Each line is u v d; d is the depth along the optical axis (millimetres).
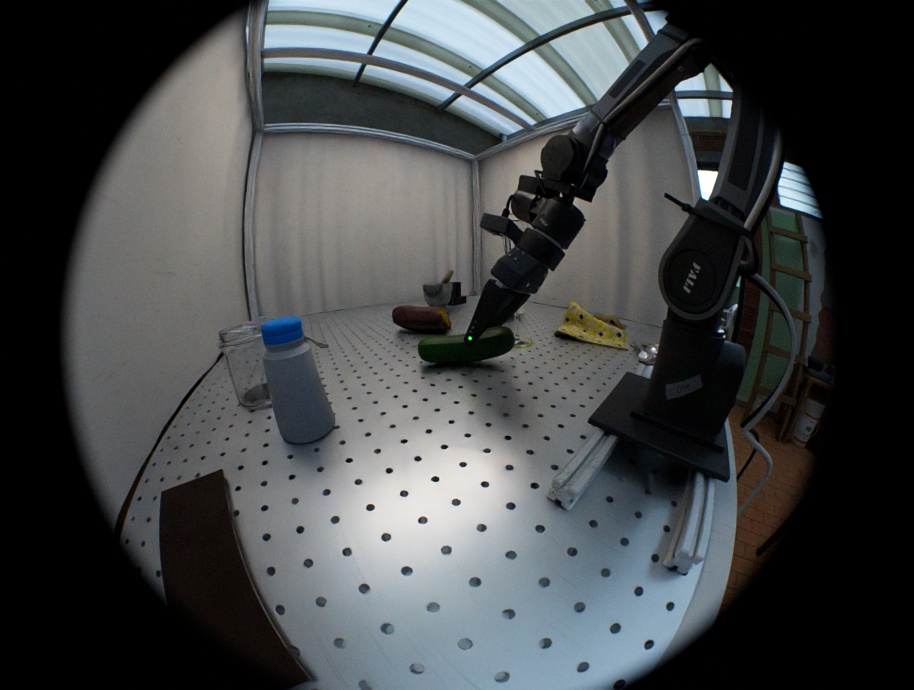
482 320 297
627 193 560
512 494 129
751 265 59
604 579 57
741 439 575
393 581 71
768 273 530
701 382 107
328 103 1092
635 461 133
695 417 113
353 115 1255
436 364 352
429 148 932
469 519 113
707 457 83
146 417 92
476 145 1991
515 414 222
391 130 1484
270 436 169
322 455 159
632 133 438
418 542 97
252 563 55
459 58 932
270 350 154
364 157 783
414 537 100
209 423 161
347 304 922
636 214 560
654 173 446
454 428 204
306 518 100
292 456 154
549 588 62
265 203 613
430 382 295
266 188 595
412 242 1036
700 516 53
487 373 318
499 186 1023
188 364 223
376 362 360
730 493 59
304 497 115
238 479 110
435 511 119
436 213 1069
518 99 1383
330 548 84
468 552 90
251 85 220
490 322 300
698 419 111
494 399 252
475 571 79
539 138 755
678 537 54
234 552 53
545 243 250
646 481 111
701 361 106
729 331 1781
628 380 216
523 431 195
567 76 907
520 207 292
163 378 144
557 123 629
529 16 402
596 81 843
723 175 55
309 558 74
